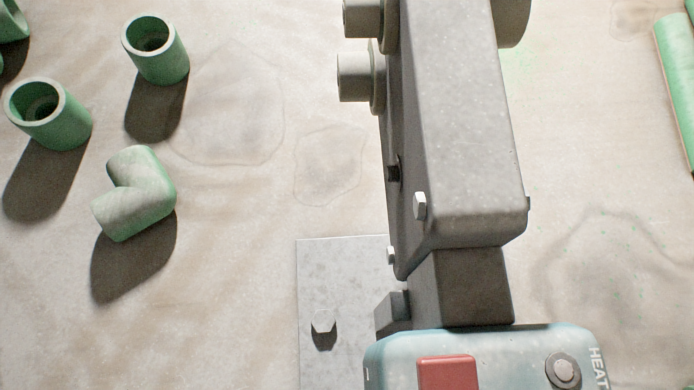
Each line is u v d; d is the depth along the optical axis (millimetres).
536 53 370
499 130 159
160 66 326
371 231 321
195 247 313
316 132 342
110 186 323
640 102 360
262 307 303
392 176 203
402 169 198
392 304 218
